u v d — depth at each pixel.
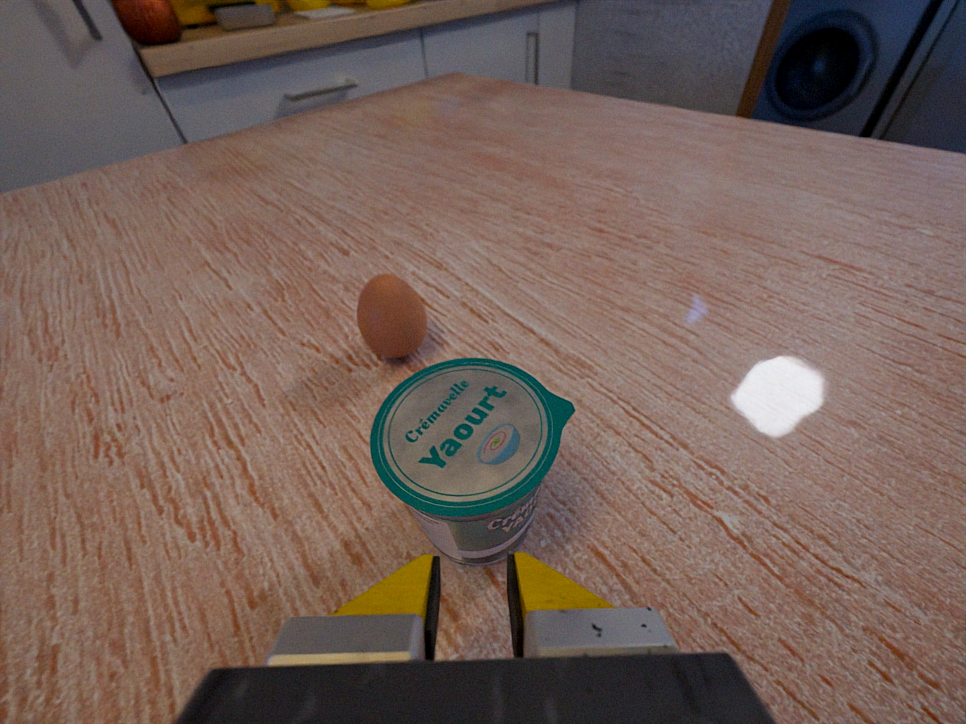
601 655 0.073
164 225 0.444
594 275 0.329
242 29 0.836
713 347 0.265
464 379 0.167
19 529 0.207
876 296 0.290
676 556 0.179
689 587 0.170
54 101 0.691
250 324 0.313
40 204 0.508
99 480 0.224
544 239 0.374
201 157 0.596
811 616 0.160
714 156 0.482
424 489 0.134
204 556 0.191
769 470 0.204
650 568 0.176
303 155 0.574
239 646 0.165
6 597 0.184
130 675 0.161
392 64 1.020
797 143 0.494
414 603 0.099
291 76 0.893
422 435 0.149
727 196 0.410
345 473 0.218
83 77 0.699
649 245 0.356
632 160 0.489
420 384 0.167
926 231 0.344
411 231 0.400
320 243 0.394
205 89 0.810
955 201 0.375
